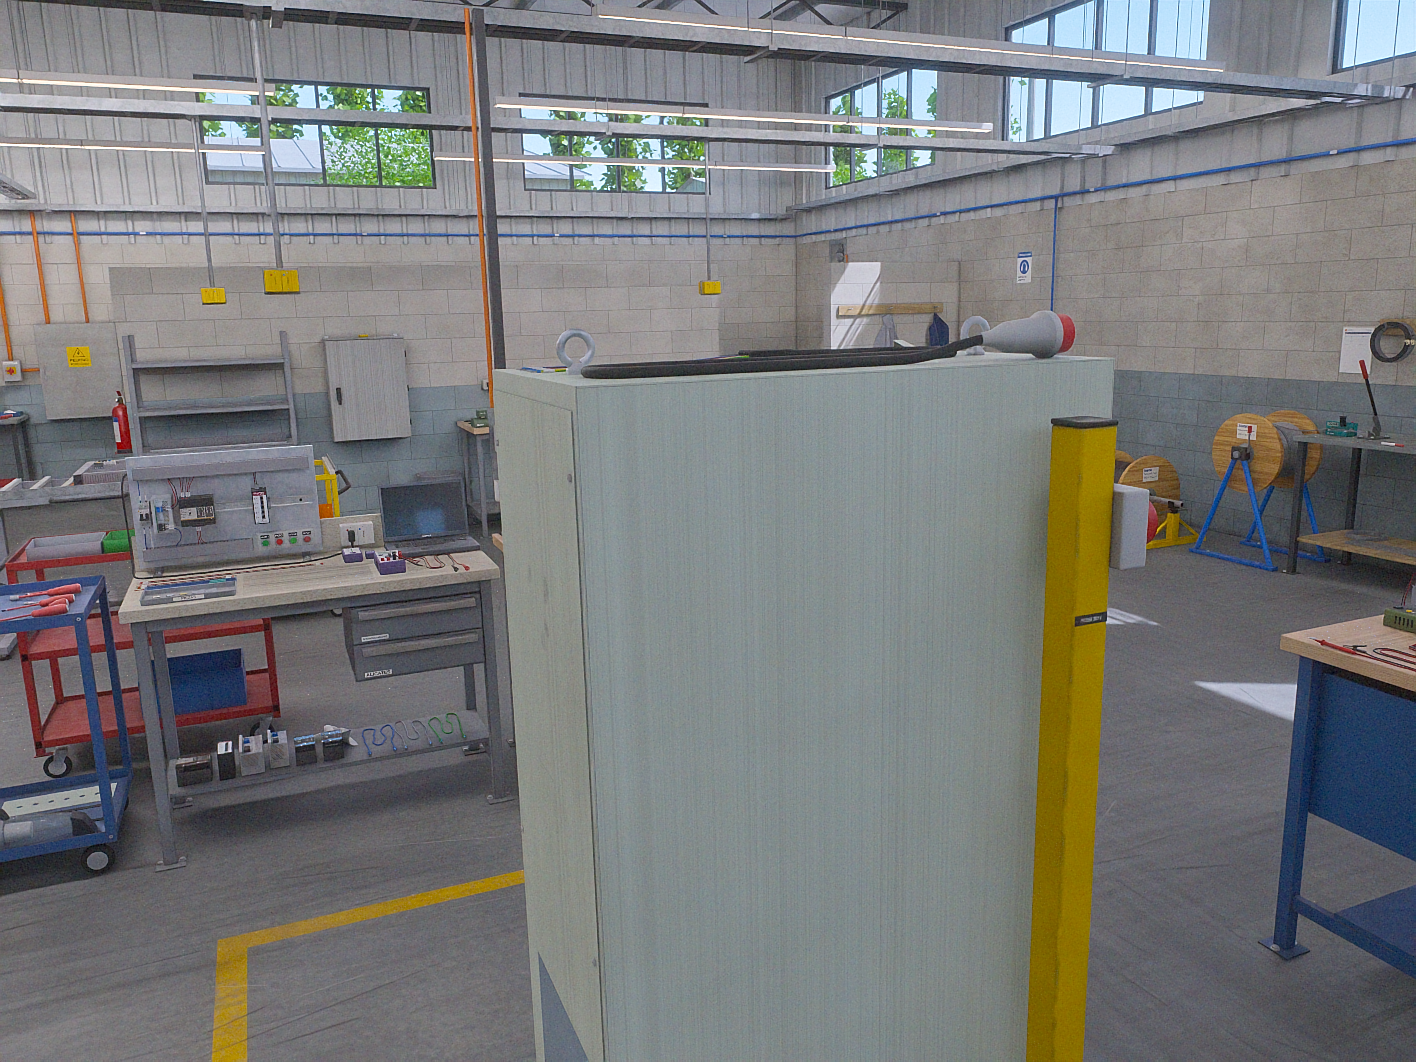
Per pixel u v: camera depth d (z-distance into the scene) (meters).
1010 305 10.096
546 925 1.641
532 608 1.506
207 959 3.004
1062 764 1.459
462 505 4.224
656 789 1.334
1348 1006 2.687
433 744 4.003
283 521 3.941
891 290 10.490
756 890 1.422
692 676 1.326
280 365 8.402
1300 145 7.199
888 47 4.816
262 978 2.911
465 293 8.870
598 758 1.294
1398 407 6.763
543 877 1.625
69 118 10.503
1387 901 2.814
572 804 1.404
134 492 3.728
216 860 3.555
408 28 4.170
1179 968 2.856
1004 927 1.617
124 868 3.518
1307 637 2.766
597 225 12.783
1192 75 5.535
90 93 10.536
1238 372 7.835
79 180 10.627
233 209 10.949
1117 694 4.850
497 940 3.061
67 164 10.539
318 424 8.592
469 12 3.915
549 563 1.386
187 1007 2.796
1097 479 1.382
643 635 1.289
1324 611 6.042
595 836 1.319
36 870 3.519
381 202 11.760
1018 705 1.549
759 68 13.217
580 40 4.461
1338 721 2.739
